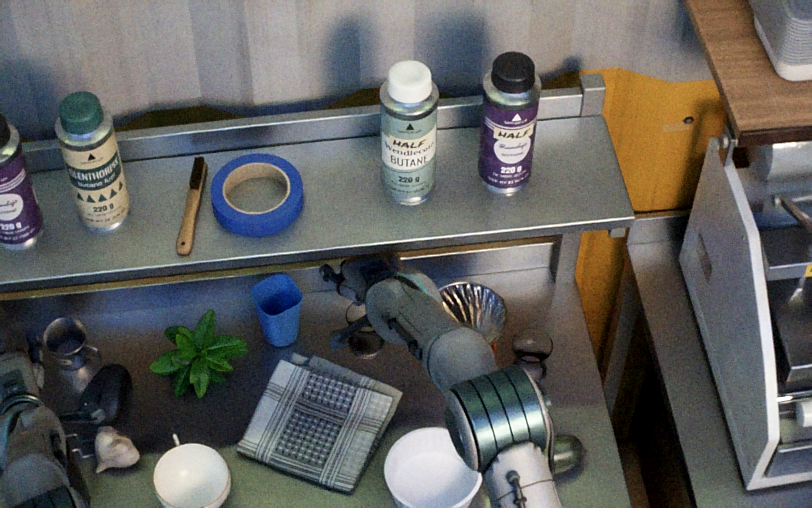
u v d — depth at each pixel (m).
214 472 1.896
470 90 1.828
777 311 1.794
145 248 1.680
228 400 1.983
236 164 1.727
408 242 1.691
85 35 1.663
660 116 1.922
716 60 1.625
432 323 1.543
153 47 1.738
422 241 1.693
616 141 1.994
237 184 1.740
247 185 1.739
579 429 1.955
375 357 2.028
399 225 1.702
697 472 1.878
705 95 1.894
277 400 1.954
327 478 1.887
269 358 2.026
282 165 1.726
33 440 1.502
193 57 1.762
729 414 1.897
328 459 1.905
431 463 1.917
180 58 1.760
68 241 1.686
